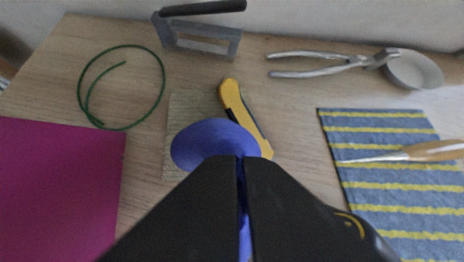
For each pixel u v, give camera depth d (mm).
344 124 262
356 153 242
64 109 302
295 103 286
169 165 246
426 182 221
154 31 385
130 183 241
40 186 127
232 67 327
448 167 228
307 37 354
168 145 260
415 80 291
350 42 343
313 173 236
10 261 103
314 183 230
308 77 309
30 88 327
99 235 185
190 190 55
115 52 360
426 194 215
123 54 357
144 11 376
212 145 104
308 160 244
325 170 237
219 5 218
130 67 340
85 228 165
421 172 227
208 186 57
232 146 89
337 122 264
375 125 259
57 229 136
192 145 140
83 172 172
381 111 269
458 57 311
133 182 242
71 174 156
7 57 998
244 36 364
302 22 318
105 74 334
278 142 258
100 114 294
